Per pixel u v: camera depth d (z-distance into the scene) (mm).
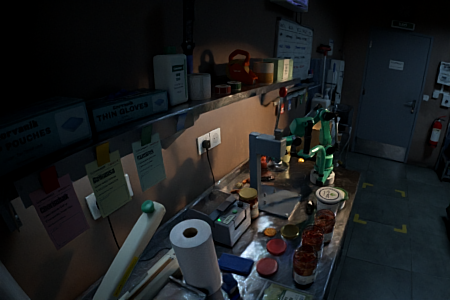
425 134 3762
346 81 3780
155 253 793
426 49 3248
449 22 2988
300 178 1456
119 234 683
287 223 1079
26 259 360
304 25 1870
